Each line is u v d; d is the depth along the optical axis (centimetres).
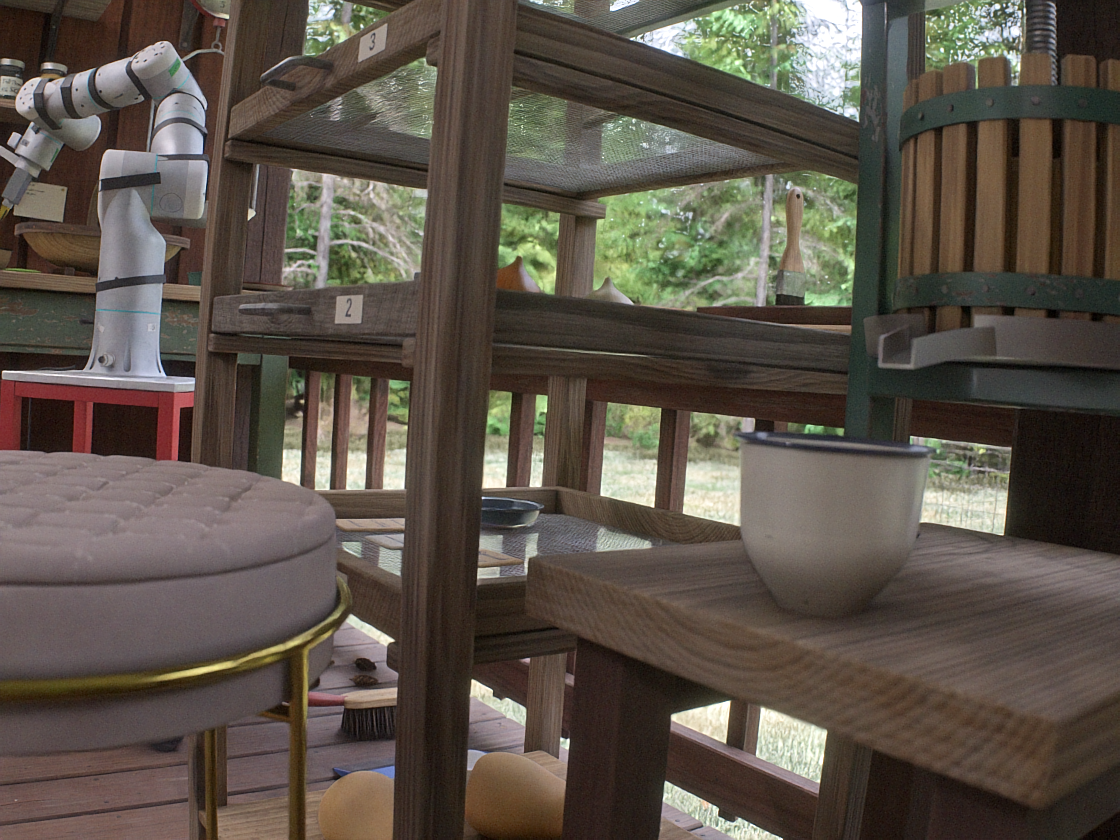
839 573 50.4
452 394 65.9
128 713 42.1
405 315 70.5
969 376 70.0
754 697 48.9
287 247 2031.1
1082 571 68.8
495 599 74.2
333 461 263.2
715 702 69.4
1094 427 89.3
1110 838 84.7
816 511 50.1
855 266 80.3
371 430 245.2
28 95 209.0
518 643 75.5
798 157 91.1
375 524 112.8
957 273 62.6
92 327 210.4
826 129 93.8
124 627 41.9
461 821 68.5
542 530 120.1
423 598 66.2
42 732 39.7
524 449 194.3
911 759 41.1
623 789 62.7
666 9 121.3
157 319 177.2
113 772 153.4
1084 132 57.9
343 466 263.5
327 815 100.6
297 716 50.3
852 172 96.2
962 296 62.3
